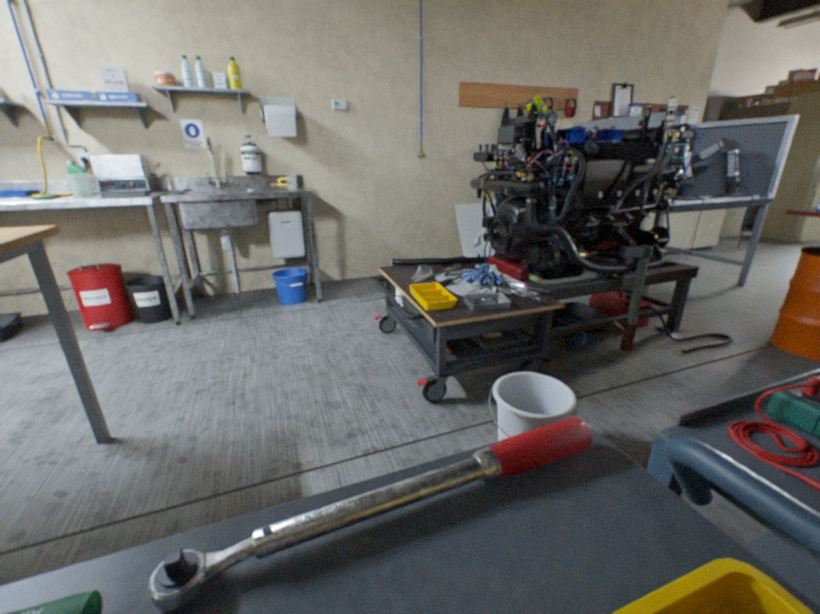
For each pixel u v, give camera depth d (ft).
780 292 10.884
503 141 6.775
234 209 9.264
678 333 8.448
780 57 21.258
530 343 6.695
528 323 6.304
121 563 0.866
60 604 0.714
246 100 10.107
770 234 18.116
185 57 9.125
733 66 20.292
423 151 12.191
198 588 0.785
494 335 6.718
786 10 18.812
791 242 17.084
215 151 10.230
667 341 8.089
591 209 6.641
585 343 7.806
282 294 10.325
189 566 0.799
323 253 12.118
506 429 4.744
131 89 9.226
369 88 11.053
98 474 4.822
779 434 1.477
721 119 21.049
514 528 0.935
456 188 12.992
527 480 1.074
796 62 21.809
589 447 1.194
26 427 5.705
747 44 20.147
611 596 0.788
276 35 9.884
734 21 19.378
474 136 12.625
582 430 1.138
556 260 6.861
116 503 4.407
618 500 1.008
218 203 9.103
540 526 0.940
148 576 0.838
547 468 1.115
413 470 1.114
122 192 8.207
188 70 9.179
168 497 4.476
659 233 7.798
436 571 0.840
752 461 1.348
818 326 7.109
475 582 0.817
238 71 9.565
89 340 8.499
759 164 10.726
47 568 3.707
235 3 9.391
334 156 11.311
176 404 6.201
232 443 5.323
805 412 1.460
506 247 7.241
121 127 9.388
